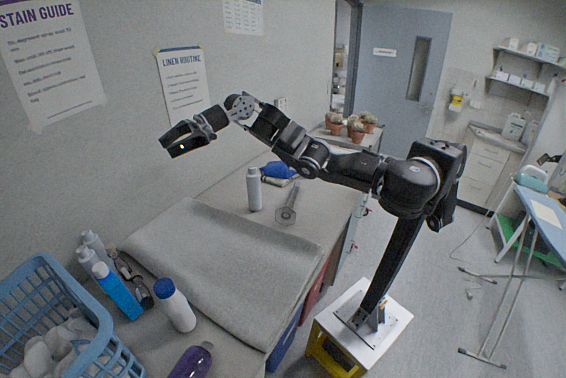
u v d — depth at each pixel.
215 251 0.678
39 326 0.504
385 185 0.431
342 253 1.324
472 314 1.344
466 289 1.499
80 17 0.355
